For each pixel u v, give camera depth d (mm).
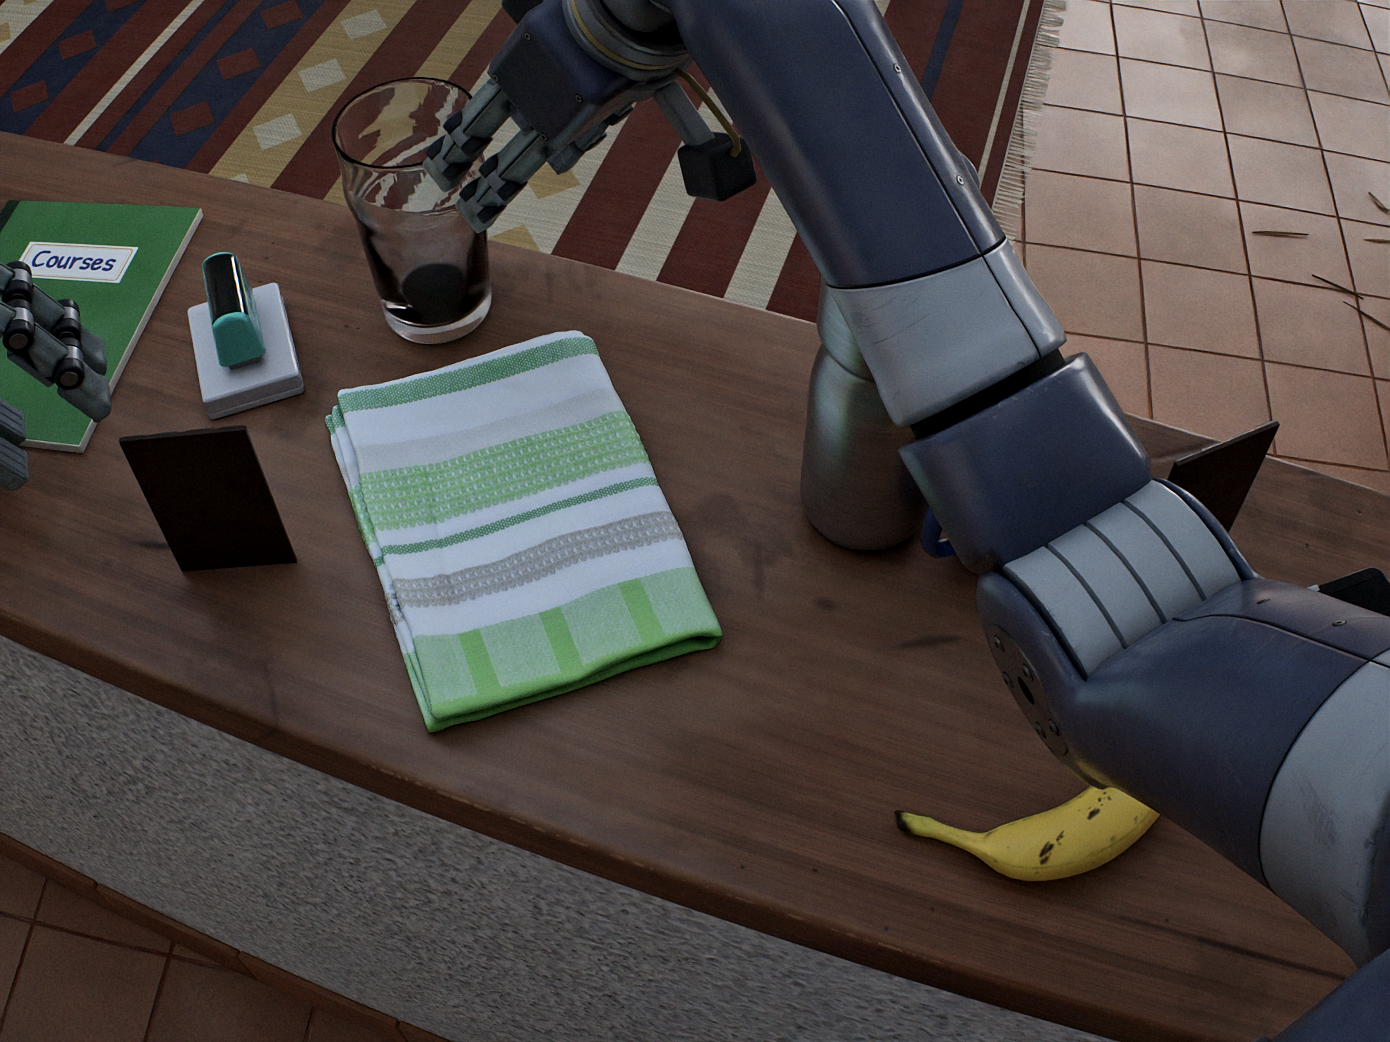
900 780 732
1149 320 2276
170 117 2588
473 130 667
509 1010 1284
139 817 1248
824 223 510
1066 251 2367
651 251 2349
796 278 2314
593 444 837
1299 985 661
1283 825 332
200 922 1535
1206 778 376
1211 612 432
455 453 835
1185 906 688
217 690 759
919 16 2759
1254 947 674
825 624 786
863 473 744
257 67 2673
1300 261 2371
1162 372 2211
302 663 770
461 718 743
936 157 503
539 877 935
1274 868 343
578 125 609
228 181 1002
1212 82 2669
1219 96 2643
